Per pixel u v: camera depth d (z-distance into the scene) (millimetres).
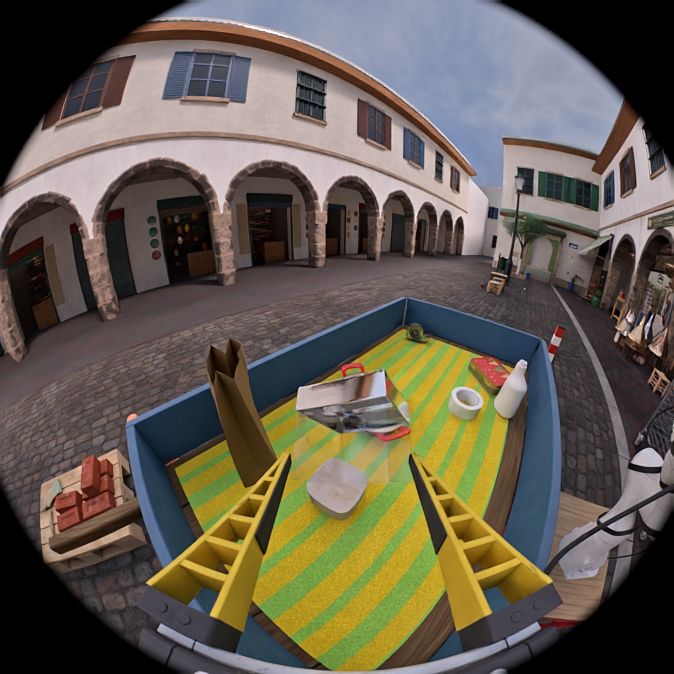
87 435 907
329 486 388
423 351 991
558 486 229
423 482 103
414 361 916
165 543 169
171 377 1686
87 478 487
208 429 517
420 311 1164
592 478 682
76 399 1167
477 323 963
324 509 370
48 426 763
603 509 260
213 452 492
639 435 650
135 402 1343
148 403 1360
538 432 428
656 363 1318
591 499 566
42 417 788
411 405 682
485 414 622
